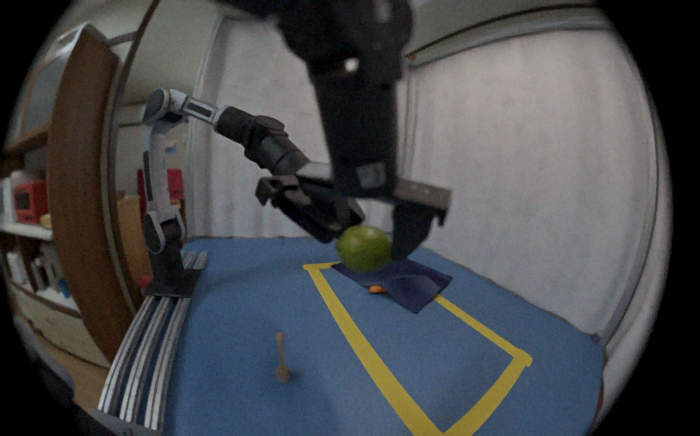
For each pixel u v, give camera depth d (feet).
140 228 3.527
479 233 2.149
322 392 0.718
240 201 2.524
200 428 0.362
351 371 0.863
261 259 2.062
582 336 0.566
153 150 0.946
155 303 0.990
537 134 1.303
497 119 1.770
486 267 1.985
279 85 2.306
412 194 0.487
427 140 2.917
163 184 1.077
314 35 0.226
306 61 0.380
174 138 9.066
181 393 0.490
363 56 0.256
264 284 1.612
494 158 1.903
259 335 1.041
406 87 3.021
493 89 1.719
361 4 0.187
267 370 0.800
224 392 0.597
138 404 0.288
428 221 0.463
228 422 0.448
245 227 2.605
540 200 1.371
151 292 0.995
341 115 0.355
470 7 1.938
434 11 2.506
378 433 0.492
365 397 0.697
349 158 0.441
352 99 0.325
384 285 1.629
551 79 0.930
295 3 0.190
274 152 0.869
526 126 1.412
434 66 2.515
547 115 1.137
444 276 2.015
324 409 0.621
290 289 1.601
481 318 1.250
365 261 0.668
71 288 0.940
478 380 0.685
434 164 2.806
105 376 1.055
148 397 0.366
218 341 0.905
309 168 0.661
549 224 1.255
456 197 2.464
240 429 0.434
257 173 2.483
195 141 2.081
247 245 2.366
